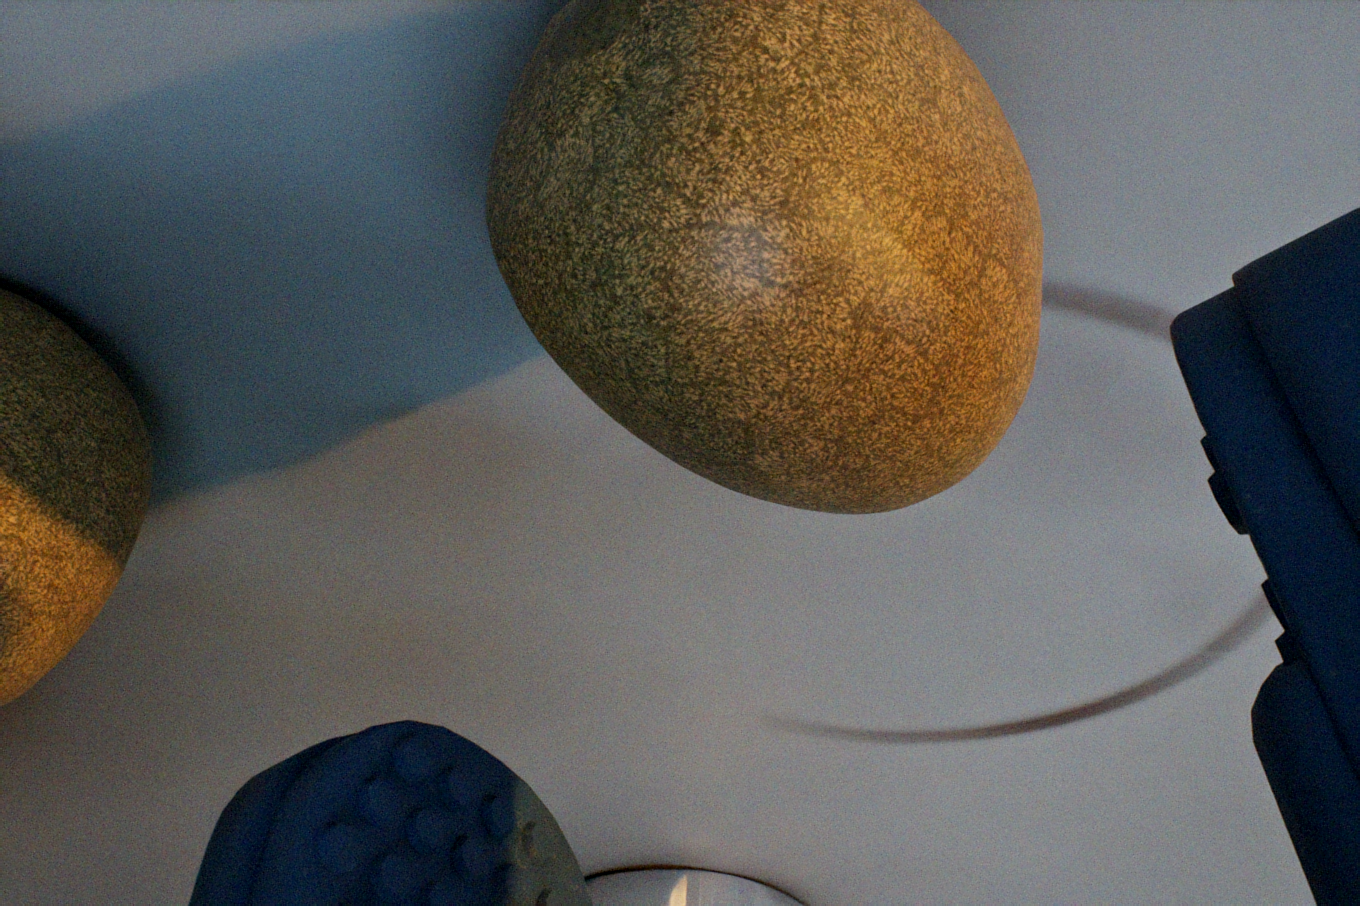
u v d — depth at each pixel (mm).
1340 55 131
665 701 223
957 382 104
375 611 207
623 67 100
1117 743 226
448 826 92
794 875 269
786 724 227
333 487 186
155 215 152
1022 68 133
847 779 240
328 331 164
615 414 110
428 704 227
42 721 236
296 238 153
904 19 103
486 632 210
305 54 136
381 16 132
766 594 200
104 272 158
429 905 86
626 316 98
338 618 209
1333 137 138
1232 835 247
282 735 237
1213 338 60
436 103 139
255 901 80
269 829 84
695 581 198
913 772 237
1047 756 230
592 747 236
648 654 213
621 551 194
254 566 200
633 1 102
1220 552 187
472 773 96
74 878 282
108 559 149
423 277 156
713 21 98
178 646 217
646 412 105
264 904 79
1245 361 58
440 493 186
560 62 104
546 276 102
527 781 246
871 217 97
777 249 95
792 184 95
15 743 242
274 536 194
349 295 159
